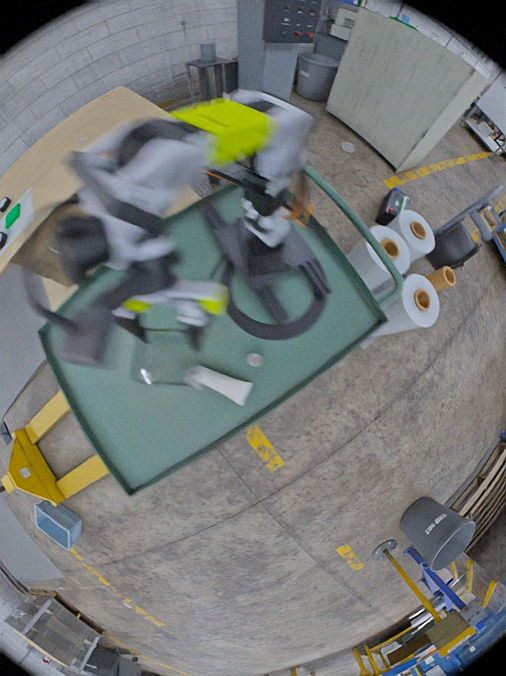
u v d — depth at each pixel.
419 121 0.823
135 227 0.162
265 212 0.379
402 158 1.270
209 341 0.603
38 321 1.326
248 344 0.603
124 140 0.119
